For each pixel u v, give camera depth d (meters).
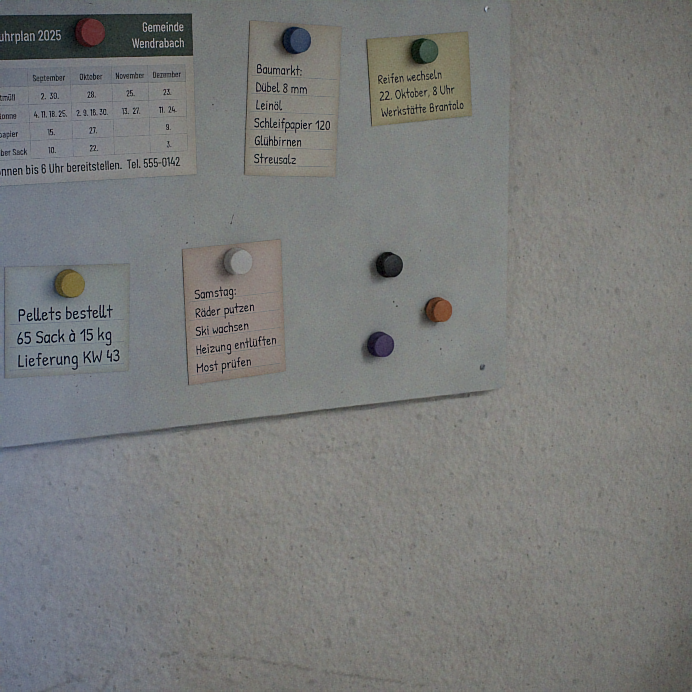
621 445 1.929
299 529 1.728
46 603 1.599
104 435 1.604
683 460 1.981
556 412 1.875
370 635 1.792
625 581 1.962
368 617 1.787
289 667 1.746
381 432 1.762
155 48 1.560
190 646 1.684
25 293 1.531
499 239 1.788
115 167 1.557
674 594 2.004
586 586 1.933
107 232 1.563
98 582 1.623
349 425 1.741
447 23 1.717
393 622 1.804
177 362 1.619
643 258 1.906
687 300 1.948
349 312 1.707
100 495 1.611
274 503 1.709
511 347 1.831
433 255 1.749
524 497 1.869
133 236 1.577
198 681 1.694
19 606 1.585
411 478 1.789
